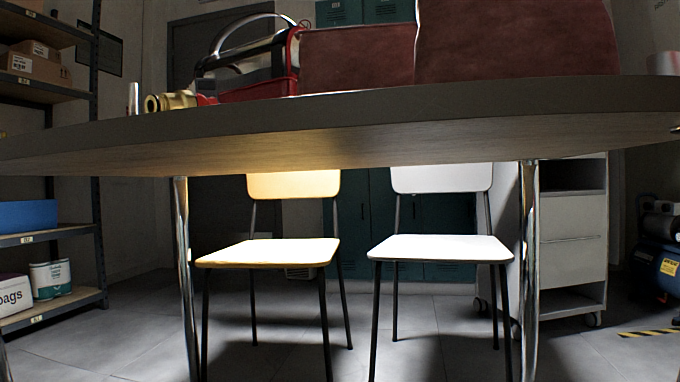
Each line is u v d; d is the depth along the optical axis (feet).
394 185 4.483
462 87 0.754
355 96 0.803
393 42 1.637
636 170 6.623
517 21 1.112
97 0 5.830
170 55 9.167
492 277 4.062
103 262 6.026
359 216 6.638
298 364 4.110
